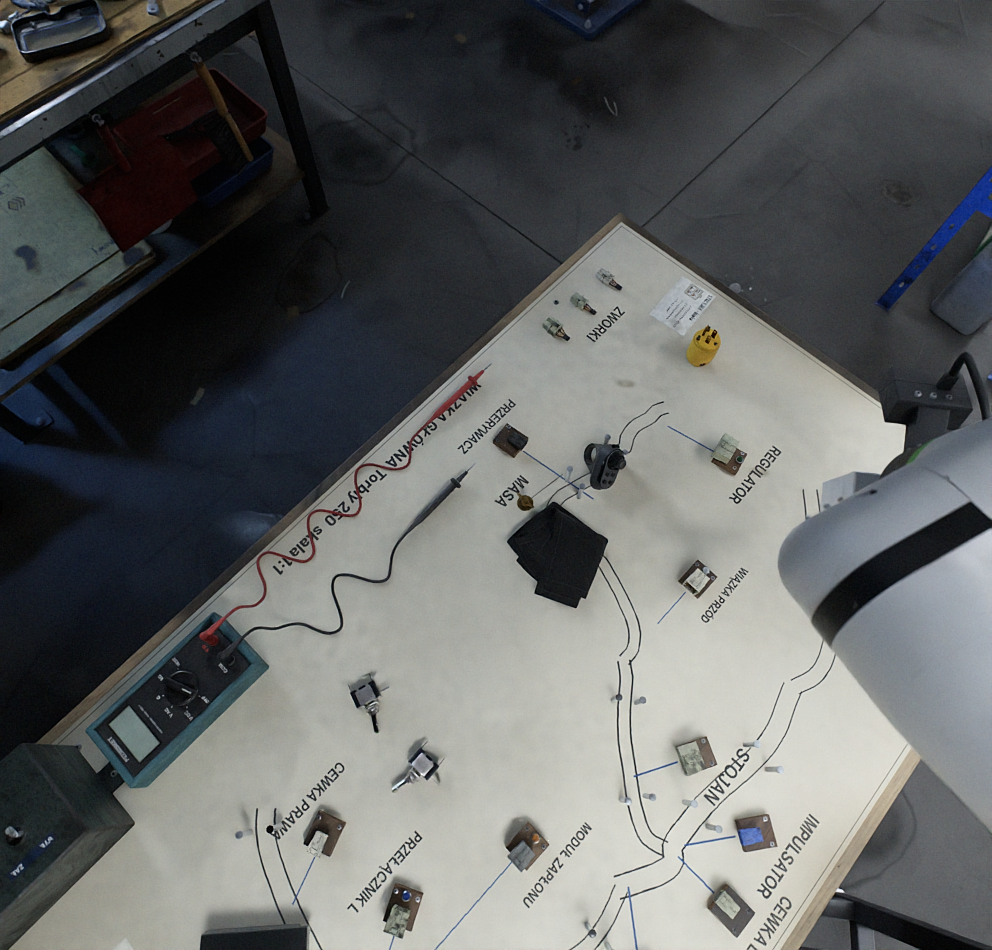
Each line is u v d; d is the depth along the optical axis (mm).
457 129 2285
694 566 898
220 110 1606
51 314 1774
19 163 1968
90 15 1402
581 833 792
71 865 724
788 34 2463
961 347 1969
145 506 1789
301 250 2098
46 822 703
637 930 756
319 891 770
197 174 1883
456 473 960
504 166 2224
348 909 763
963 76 2382
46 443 1856
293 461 1836
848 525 466
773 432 983
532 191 2185
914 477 473
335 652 869
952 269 2073
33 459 1838
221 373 1937
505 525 932
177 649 830
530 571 906
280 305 2022
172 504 1791
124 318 2006
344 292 2039
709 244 2107
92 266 1826
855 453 971
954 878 1470
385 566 911
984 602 417
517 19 2491
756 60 2412
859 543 455
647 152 2248
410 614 887
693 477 958
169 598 1698
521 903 765
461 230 2126
